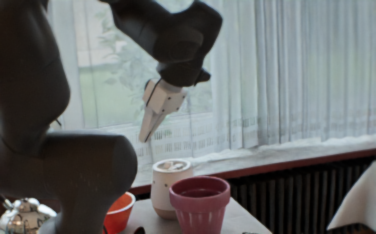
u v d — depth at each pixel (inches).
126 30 40.71
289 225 96.81
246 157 91.00
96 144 31.22
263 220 94.64
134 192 82.15
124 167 31.47
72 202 32.21
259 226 53.96
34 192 32.85
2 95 27.61
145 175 86.12
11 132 29.57
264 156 91.01
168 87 44.74
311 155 90.41
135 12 39.59
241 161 89.33
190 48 40.07
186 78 43.57
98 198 32.17
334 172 95.22
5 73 26.41
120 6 39.21
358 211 72.29
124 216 53.36
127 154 31.65
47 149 31.67
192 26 39.54
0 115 29.30
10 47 25.44
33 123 28.80
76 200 32.04
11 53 25.65
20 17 24.84
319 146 94.62
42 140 32.00
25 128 29.02
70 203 32.31
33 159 31.58
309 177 93.98
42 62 26.77
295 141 97.77
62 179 31.62
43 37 26.24
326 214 100.37
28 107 28.02
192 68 43.00
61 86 28.60
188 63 42.62
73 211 32.43
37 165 31.70
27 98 27.62
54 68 27.63
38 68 26.78
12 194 33.56
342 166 97.30
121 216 53.00
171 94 44.76
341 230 101.96
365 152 92.23
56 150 31.51
